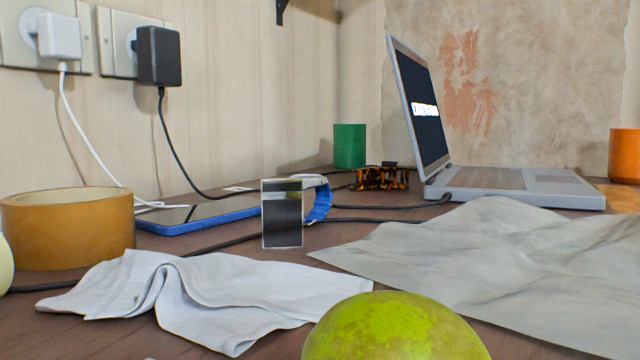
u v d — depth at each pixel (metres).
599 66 0.887
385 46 1.083
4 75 0.465
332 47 1.114
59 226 0.334
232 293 0.269
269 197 0.384
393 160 1.108
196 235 0.436
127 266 0.319
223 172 0.778
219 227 0.468
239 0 0.789
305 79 1.007
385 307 0.134
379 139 1.119
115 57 0.570
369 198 0.635
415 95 0.680
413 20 1.045
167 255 0.337
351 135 0.987
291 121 0.964
